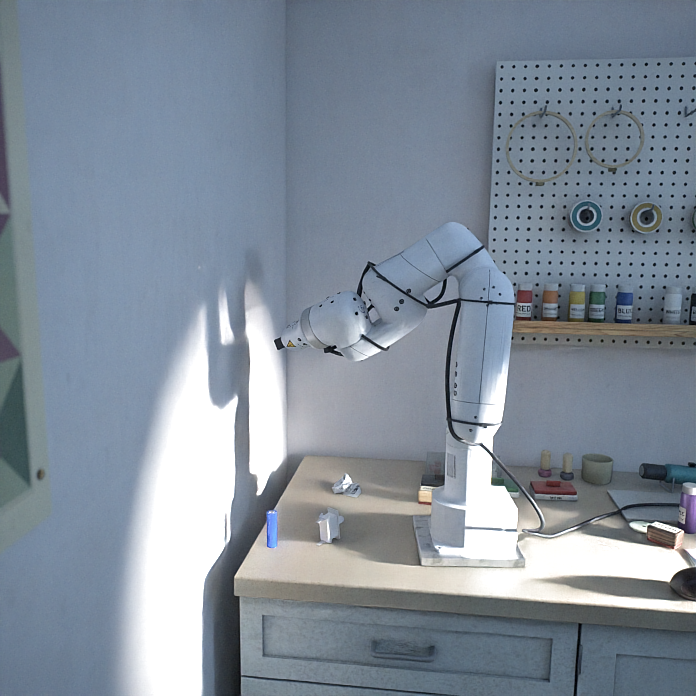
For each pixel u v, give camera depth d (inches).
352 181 63.48
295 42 62.17
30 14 23.74
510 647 43.45
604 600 41.43
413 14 60.52
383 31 61.07
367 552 47.24
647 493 57.65
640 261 60.00
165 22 35.26
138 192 32.72
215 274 44.53
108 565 30.85
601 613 41.05
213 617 46.39
